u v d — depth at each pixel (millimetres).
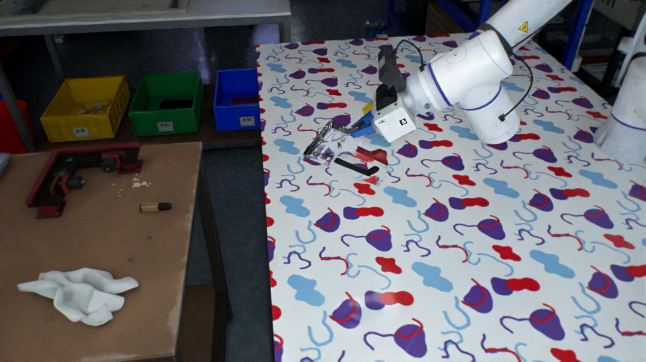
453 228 1328
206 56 4121
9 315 1031
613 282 1178
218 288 1905
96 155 1403
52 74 3868
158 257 1159
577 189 1456
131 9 2431
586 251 1258
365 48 2280
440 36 2390
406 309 1119
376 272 1207
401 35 4174
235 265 2279
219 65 3981
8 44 3885
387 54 1018
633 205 1398
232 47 4267
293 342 1053
